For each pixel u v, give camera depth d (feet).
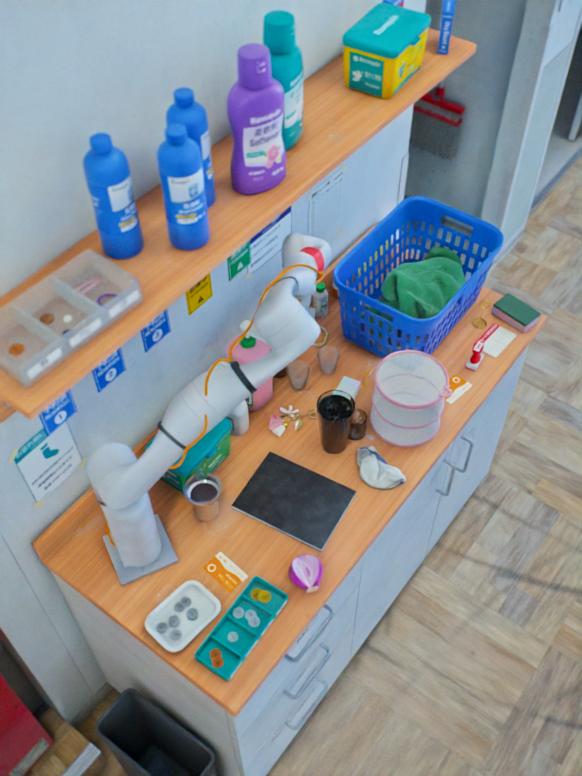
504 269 11.686
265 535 5.837
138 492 4.922
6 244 4.172
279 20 4.557
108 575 5.644
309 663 6.407
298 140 5.179
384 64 5.262
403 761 7.534
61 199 4.331
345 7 5.624
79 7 3.838
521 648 8.201
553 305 11.231
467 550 8.888
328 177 6.584
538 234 12.161
